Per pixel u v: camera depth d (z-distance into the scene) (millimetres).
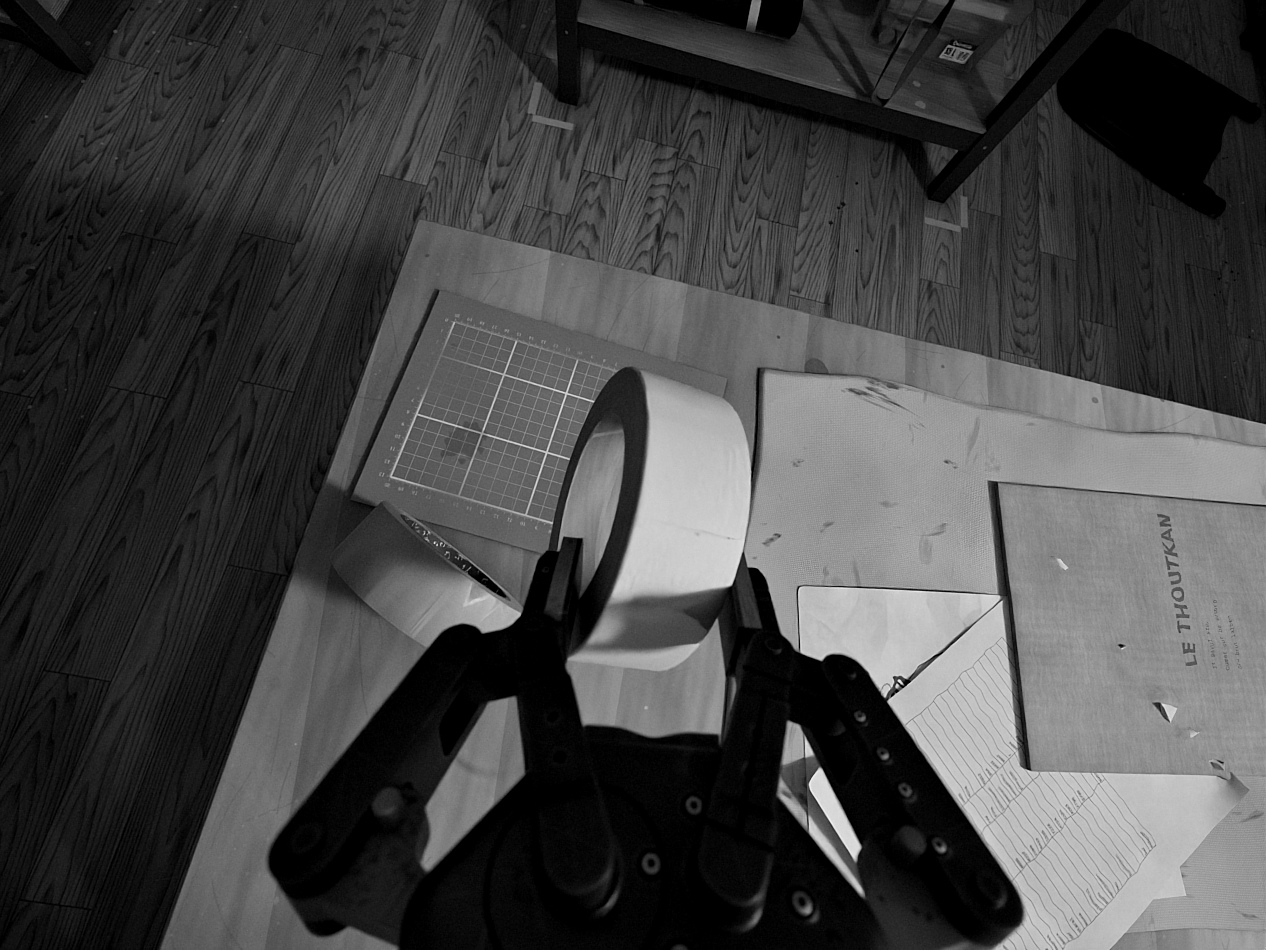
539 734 105
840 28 1388
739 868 85
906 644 381
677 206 1478
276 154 1359
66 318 1196
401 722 110
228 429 1183
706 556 153
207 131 1350
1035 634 391
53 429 1137
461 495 365
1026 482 426
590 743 110
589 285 419
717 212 1490
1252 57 1958
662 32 1307
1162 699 387
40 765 996
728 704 356
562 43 1349
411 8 1524
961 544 406
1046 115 1749
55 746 1006
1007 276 1567
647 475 147
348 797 96
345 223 1338
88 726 1020
